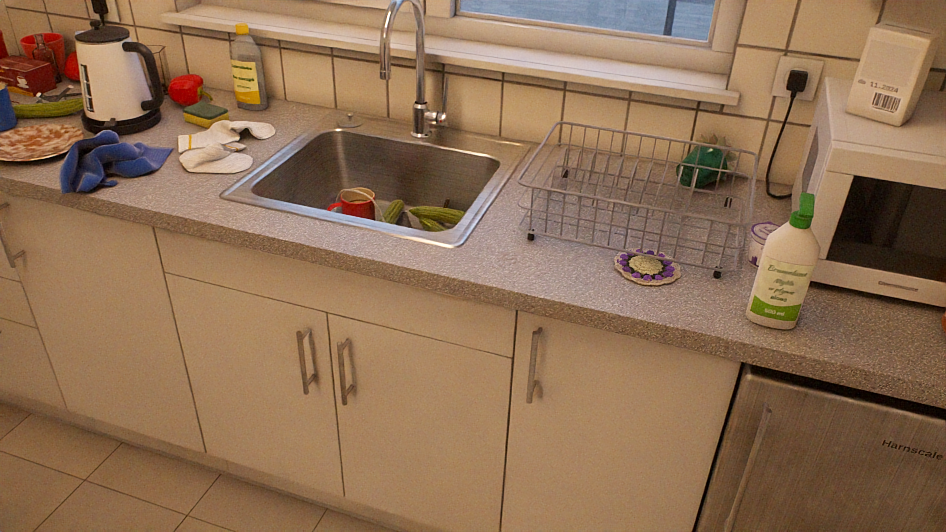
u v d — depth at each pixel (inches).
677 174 65.96
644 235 59.05
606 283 53.44
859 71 51.03
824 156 50.54
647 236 58.94
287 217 59.82
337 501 79.43
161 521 78.55
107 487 81.99
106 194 62.10
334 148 74.85
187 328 68.85
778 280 47.64
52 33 84.62
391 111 76.59
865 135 49.57
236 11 79.99
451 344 59.03
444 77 72.76
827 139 50.86
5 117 71.22
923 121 51.86
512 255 56.13
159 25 80.63
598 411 57.53
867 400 47.94
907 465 49.01
